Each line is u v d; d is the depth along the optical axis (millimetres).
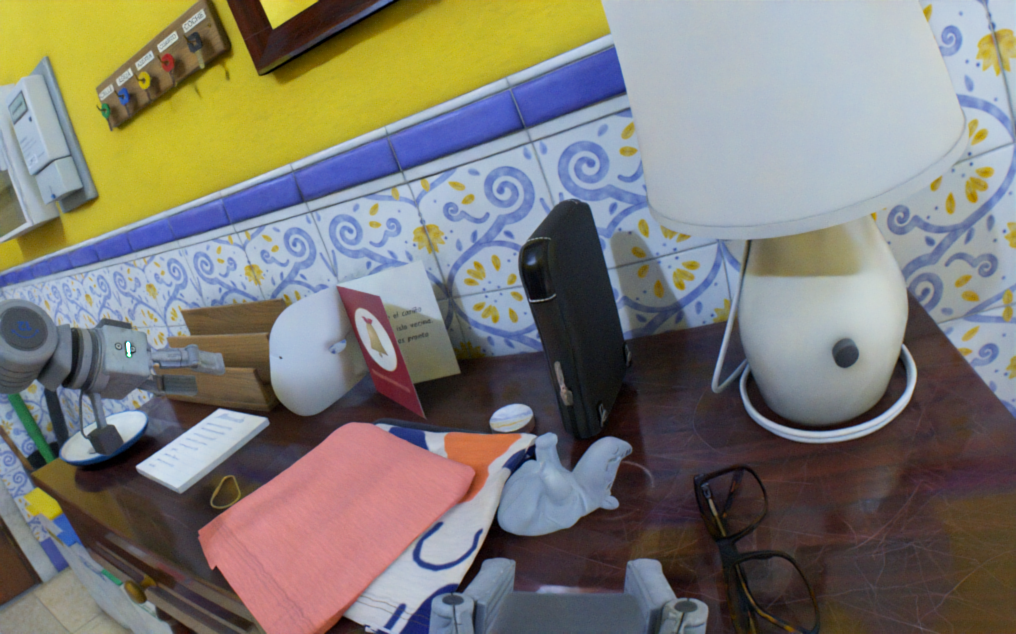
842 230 170
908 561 73
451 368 520
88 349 453
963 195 165
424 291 526
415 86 536
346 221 628
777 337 197
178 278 902
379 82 565
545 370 437
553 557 226
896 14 114
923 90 107
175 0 758
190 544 392
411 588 241
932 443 102
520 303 490
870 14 120
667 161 232
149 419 729
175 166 848
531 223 468
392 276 541
